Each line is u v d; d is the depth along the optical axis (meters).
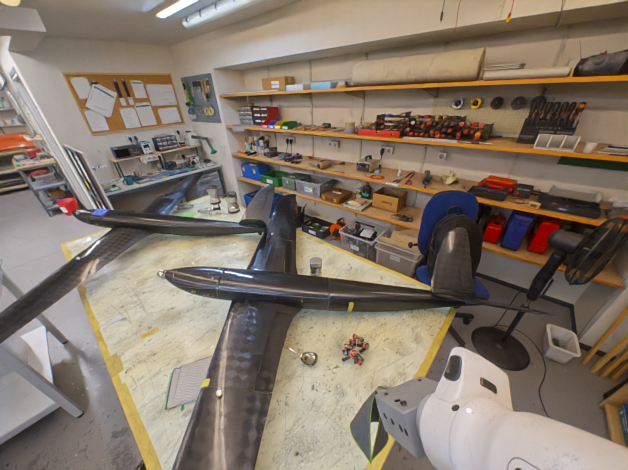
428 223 1.753
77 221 4.066
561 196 1.700
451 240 1.138
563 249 1.271
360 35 1.811
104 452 1.355
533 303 2.159
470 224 1.569
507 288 2.332
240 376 0.727
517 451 0.169
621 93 1.441
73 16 2.036
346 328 1.025
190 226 1.636
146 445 0.700
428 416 0.255
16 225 4.033
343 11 1.812
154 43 3.196
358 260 1.431
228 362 0.759
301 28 2.077
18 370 1.207
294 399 0.794
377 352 0.925
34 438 1.421
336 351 0.936
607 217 1.478
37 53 2.550
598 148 1.448
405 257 2.300
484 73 1.481
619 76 1.159
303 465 0.650
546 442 0.161
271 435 0.712
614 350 1.507
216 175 3.913
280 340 0.864
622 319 1.466
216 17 1.985
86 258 1.324
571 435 0.160
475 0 1.356
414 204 2.587
